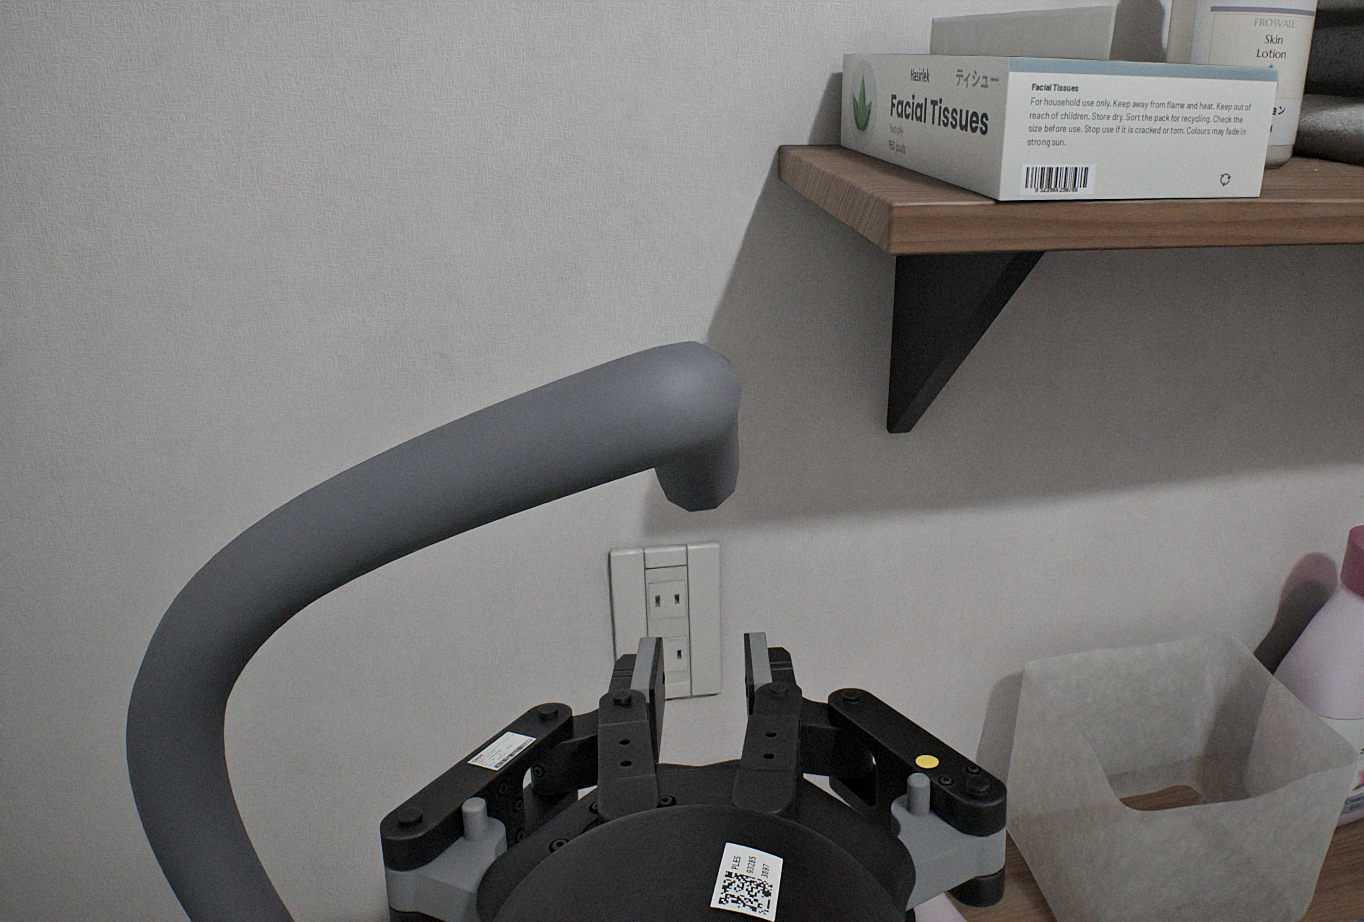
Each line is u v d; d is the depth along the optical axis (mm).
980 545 604
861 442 560
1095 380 581
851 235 516
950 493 585
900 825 179
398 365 487
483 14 440
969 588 614
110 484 474
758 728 197
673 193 488
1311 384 621
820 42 478
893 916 134
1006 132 303
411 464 52
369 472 54
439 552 526
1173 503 628
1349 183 389
